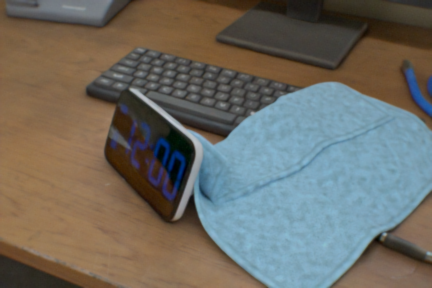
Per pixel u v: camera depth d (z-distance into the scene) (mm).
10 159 653
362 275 514
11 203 590
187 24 976
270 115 674
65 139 687
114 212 580
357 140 648
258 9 999
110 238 550
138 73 782
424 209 589
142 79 775
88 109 744
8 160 651
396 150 633
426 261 522
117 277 509
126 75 778
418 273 517
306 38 901
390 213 575
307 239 545
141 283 504
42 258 533
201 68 791
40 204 589
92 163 648
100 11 960
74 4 977
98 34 938
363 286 504
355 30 929
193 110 710
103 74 781
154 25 971
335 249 533
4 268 1477
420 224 571
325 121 667
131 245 542
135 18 995
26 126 710
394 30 965
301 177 625
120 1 1012
